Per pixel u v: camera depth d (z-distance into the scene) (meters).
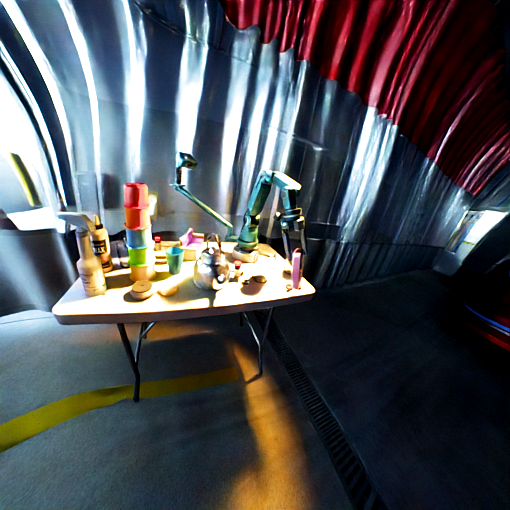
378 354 1.233
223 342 1.188
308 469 0.592
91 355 0.848
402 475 0.635
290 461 0.605
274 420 0.754
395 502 0.583
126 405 0.683
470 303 1.076
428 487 0.634
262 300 0.610
